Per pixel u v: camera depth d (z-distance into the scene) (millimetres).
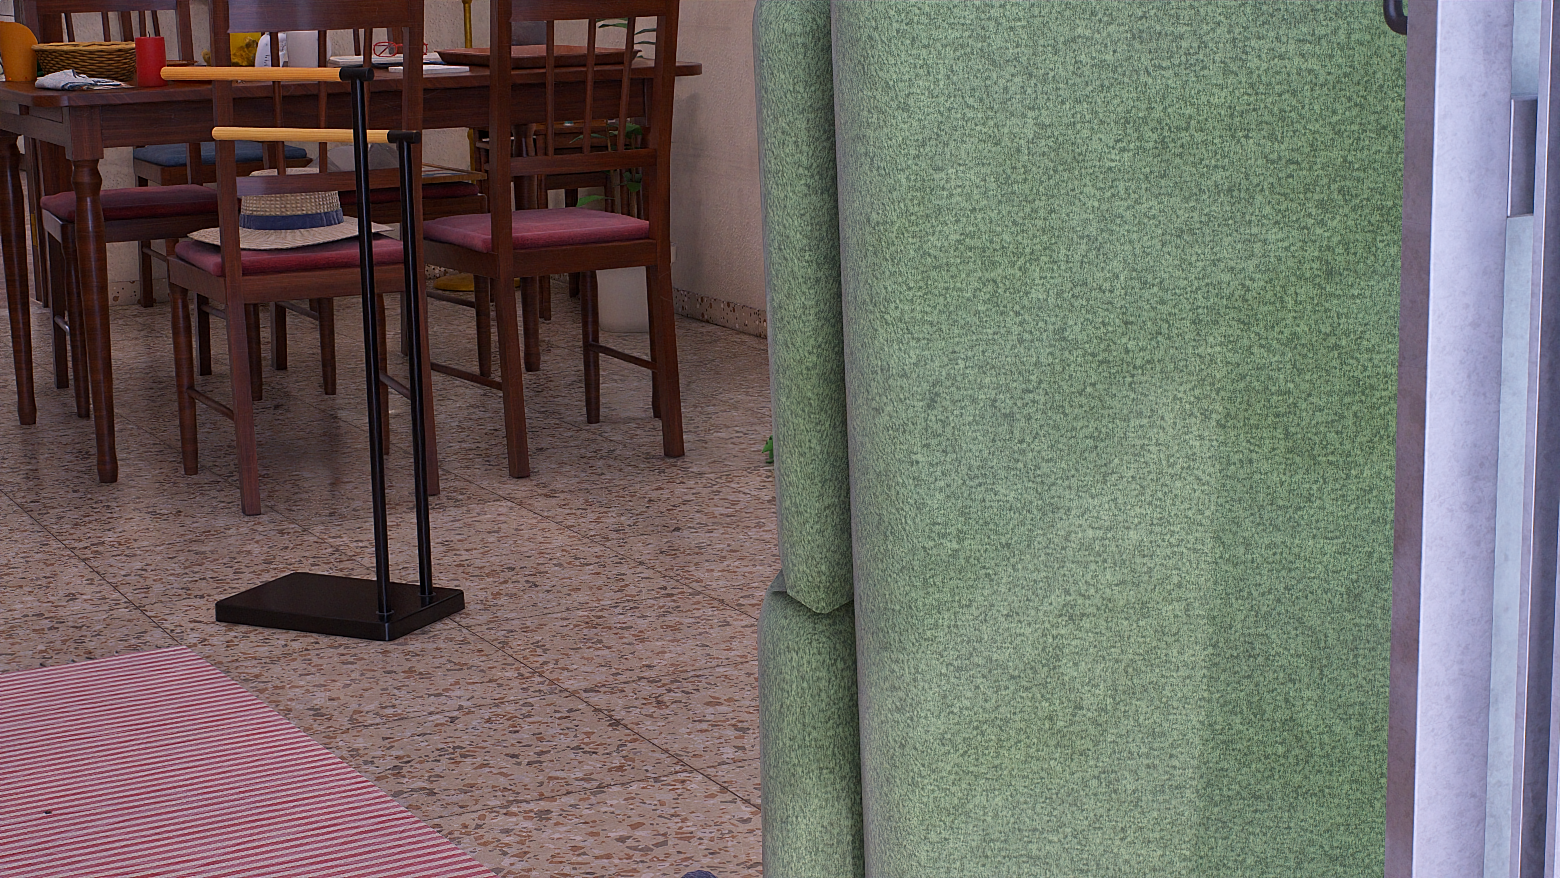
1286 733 1695
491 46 4854
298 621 3934
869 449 1684
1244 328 1604
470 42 7601
